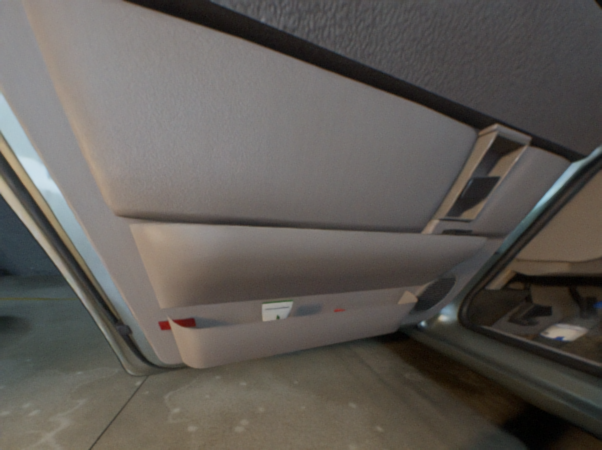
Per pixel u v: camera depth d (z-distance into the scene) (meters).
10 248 3.717
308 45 0.161
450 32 0.178
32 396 0.735
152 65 0.143
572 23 0.201
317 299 0.390
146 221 0.215
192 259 0.211
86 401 0.712
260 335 0.318
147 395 0.742
